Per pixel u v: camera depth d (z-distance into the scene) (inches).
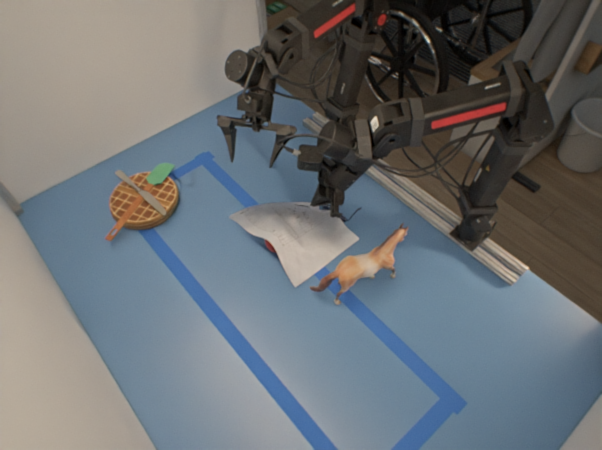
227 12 49.74
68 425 17.74
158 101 50.94
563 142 90.44
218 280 41.53
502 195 87.57
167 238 44.43
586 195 87.30
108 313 39.68
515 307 39.53
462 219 41.58
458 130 92.54
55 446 15.03
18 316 21.38
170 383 35.96
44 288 33.27
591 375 35.91
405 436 33.40
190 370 36.56
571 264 78.08
